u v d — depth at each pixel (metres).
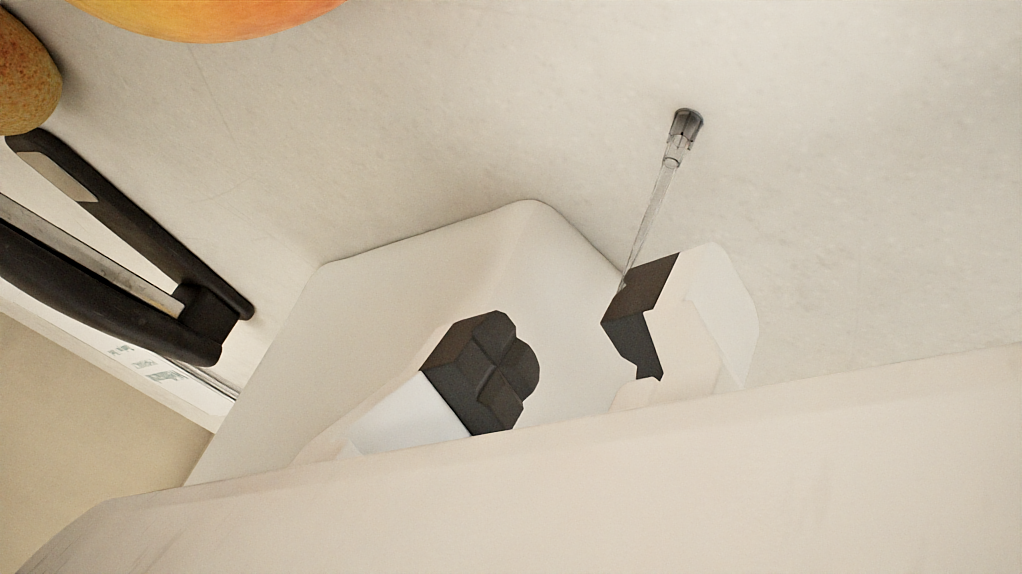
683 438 0.067
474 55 0.196
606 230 0.238
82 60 0.282
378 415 0.137
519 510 0.072
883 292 0.210
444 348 0.142
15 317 0.811
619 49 0.176
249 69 0.243
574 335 0.239
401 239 0.299
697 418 0.069
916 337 0.221
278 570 0.089
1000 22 0.136
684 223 0.220
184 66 0.257
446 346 0.143
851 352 0.240
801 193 0.191
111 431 0.958
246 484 0.118
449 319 0.225
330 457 0.127
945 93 0.152
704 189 0.204
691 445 0.066
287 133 0.267
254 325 0.479
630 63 0.178
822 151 0.177
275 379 0.306
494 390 0.142
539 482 0.074
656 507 0.062
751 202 0.201
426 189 0.261
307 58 0.226
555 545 0.066
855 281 0.211
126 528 0.131
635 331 0.114
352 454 0.129
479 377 0.139
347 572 0.081
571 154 0.214
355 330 0.276
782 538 0.053
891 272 0.202
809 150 0.178
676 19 0.162
